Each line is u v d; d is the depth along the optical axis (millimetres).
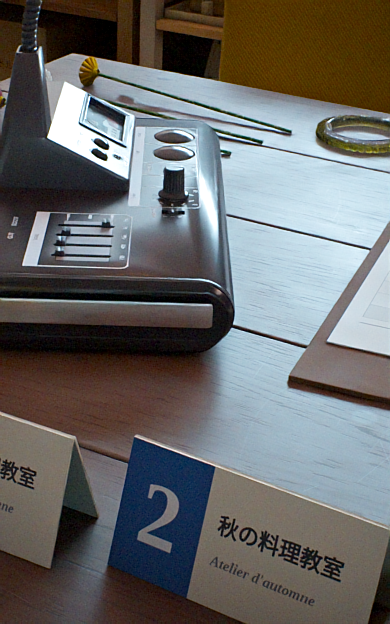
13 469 431
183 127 760
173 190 642
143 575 424
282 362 571
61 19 2652
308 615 395
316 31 1100
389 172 818
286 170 811
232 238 703
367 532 384
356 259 683
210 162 711
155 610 410
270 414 528
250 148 849
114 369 558
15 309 558
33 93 633
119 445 501
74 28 2667
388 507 470
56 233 599
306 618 395
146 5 2348
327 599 392
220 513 408
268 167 815
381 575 404
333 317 609
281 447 505
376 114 935
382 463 497
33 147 644
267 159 829
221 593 410
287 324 607
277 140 867
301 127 897
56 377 549
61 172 650
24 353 568
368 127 904
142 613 409
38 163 648
